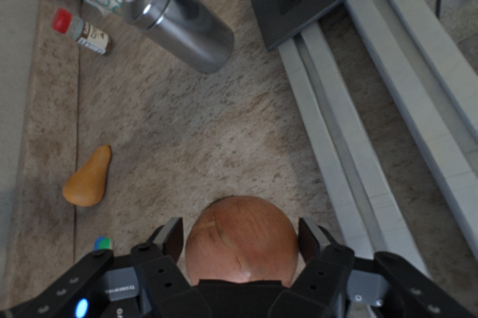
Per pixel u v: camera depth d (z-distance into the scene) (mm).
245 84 314
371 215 176
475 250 154
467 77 153
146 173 407
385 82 209
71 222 518
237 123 310
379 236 171
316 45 220
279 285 90
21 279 422
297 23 230
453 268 170
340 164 190
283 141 267
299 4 232
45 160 528
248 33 328
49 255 466
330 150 195
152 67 460
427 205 184
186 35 286
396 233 160
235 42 340
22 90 595
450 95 157
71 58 685
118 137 486
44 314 75
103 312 102
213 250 133
